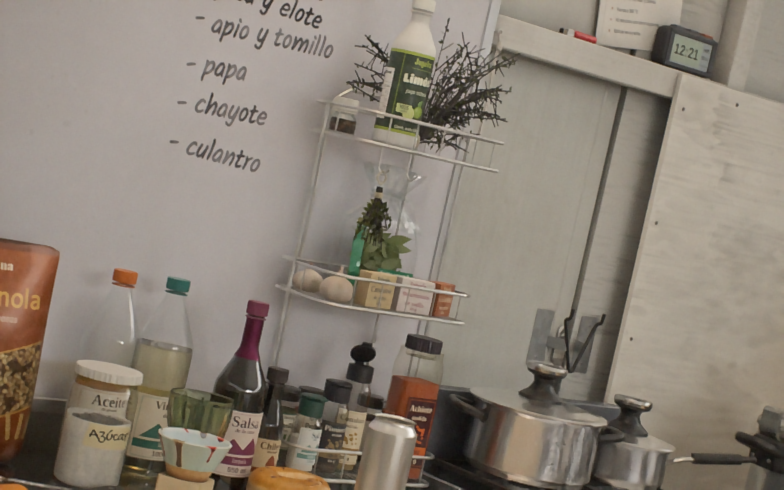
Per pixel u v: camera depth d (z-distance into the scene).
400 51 2.526
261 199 2.586
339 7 2.615
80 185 2.383
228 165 2.536
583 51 2.990
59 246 2.380
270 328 2.641
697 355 3.322
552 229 3.092
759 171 3.342
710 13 3.247
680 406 3.317
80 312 2.420
